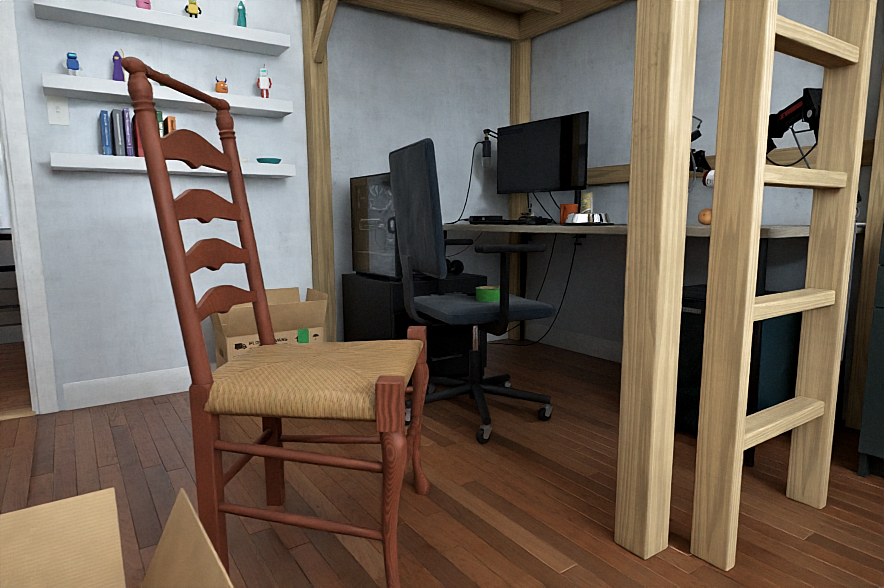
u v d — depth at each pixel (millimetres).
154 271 2417
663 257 1164
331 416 1042
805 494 1499
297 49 2650
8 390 2559
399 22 2932
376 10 2852
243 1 2492
